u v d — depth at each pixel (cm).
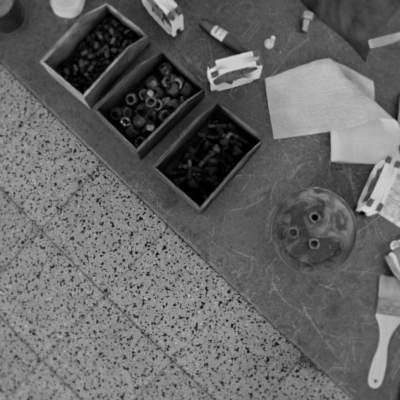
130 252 185.4
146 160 103.9
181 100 102.7
